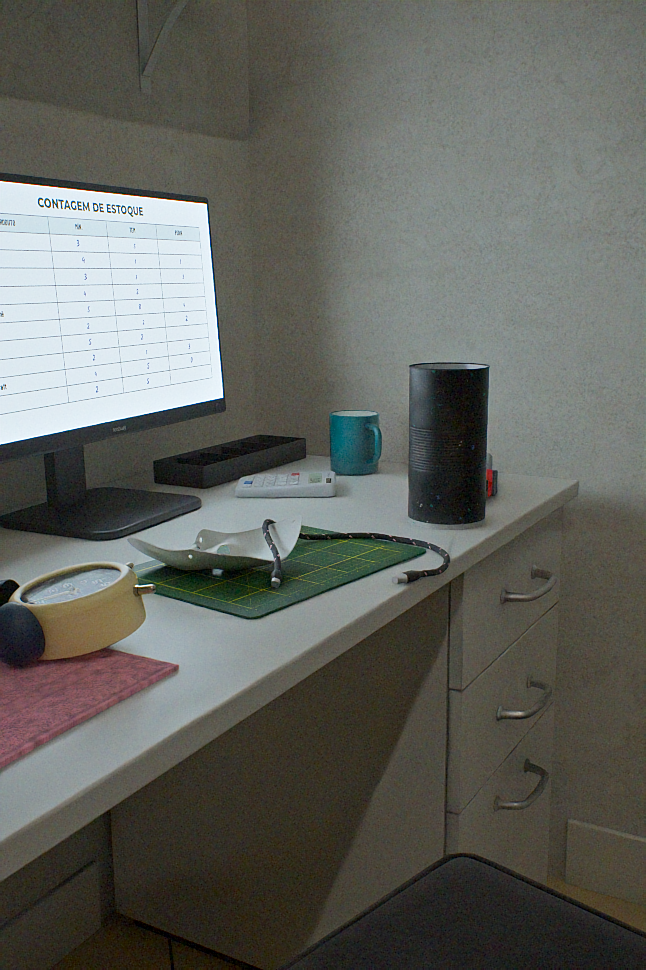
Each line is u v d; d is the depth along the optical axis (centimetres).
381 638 129.4
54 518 128.1
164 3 158.3
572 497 153.2
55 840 60.7
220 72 172.5
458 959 87.9
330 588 101.9
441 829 130.1
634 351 154.9
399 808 132.8
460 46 159.7
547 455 164.8
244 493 144.5
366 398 179.5
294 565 109.9
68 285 121.4
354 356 179.1
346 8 168.0
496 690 136.9
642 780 166.8
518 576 140.4
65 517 128.6
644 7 145.4
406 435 176.8
